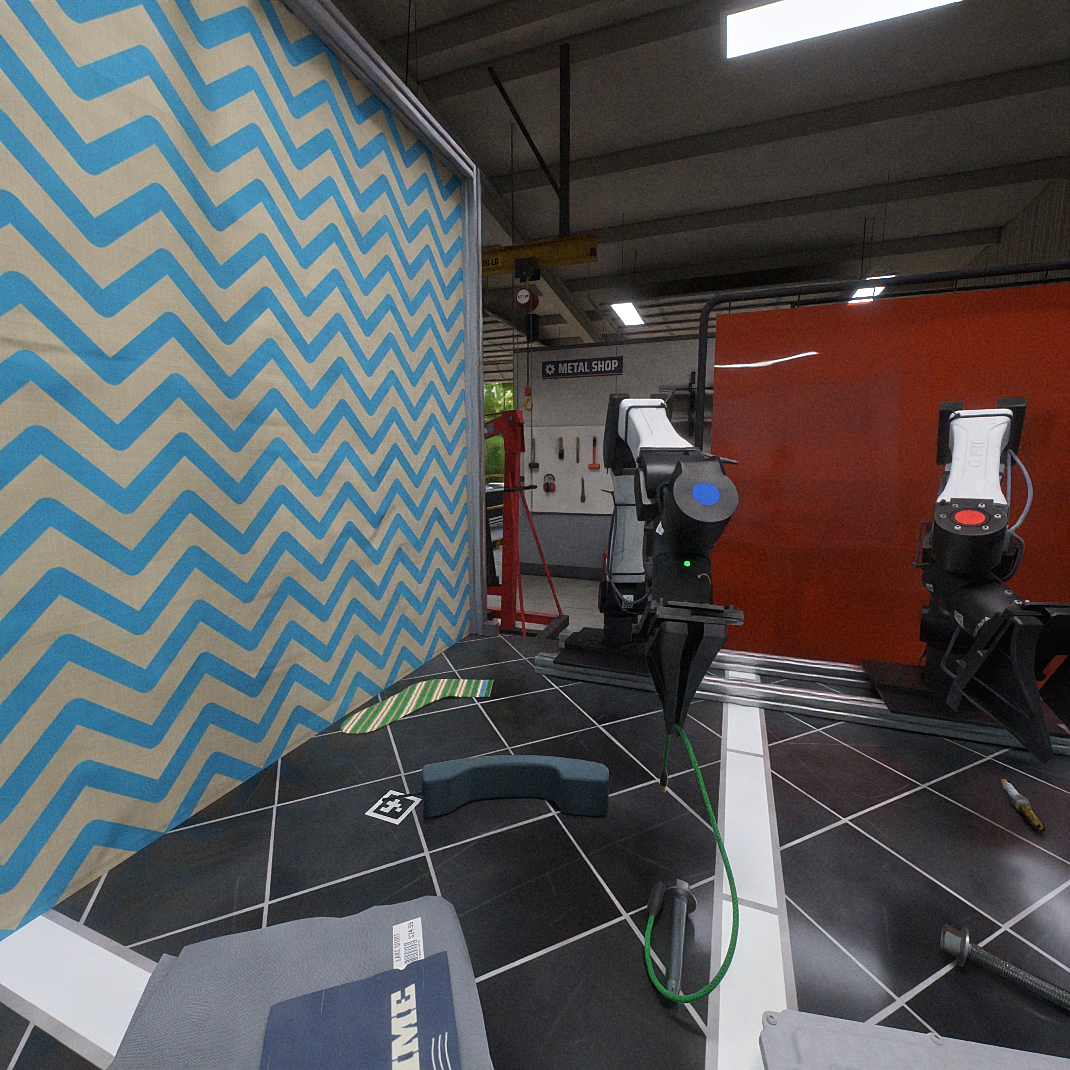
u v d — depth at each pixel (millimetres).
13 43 391
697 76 4519
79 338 439
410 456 897
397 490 867
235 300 573
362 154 750
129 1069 307
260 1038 320
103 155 449
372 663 827
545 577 5581
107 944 407
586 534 5399
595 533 5364
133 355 479
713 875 475
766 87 4617
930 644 777
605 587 899
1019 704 456
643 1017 353
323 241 689
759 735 716
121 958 395
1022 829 533
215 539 565
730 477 1737
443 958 363
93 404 451
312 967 359
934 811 560
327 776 624
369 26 4065
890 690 771
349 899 449
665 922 426
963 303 1466
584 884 465
